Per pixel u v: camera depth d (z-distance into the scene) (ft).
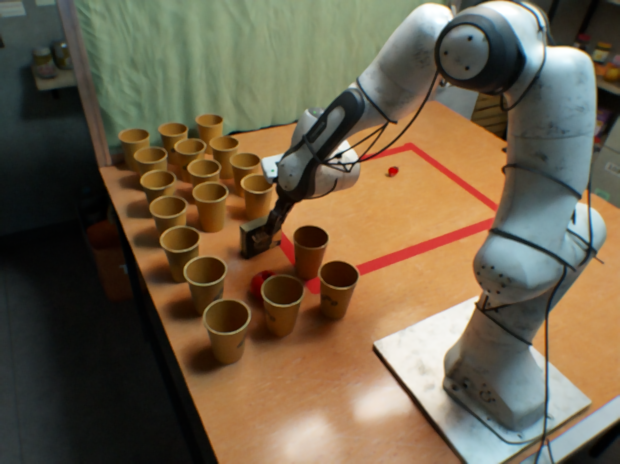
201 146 4.664
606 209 4.847
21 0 6.122
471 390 2.959
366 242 4.190
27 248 7.985
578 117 2.030
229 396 2.951
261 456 2.680
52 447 5.491
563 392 3.086
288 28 5.127
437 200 4.772
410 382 3.064
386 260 4.023
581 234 2.361
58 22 6.456
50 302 7.126
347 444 2.766
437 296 3.737
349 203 4.630
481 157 5.514
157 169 4.363
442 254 4.133
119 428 5.710
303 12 5.132
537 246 2.182
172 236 3.624
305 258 3.608
